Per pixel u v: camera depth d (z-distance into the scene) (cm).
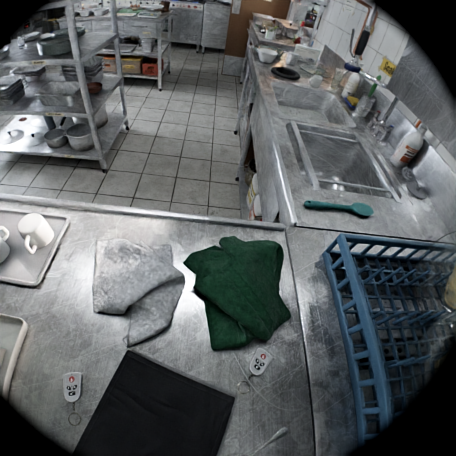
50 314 47.0
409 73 29.9
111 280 51.0
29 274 51.3
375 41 125.9
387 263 64.4
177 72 365.3
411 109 30.2
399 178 94.8
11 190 177.5
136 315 48.8
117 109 271.6
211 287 51.6
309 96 152.1
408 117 103.7
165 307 48.6
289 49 218.6
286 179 82.0
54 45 125.4
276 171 88.9
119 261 54.6
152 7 252.0
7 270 51.0
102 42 155.5
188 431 37.4
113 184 193.9
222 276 52.5
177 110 283.7
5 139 188.3
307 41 246.5
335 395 43.2
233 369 45.0
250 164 187.7
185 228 65.3
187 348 46.6
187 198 193.4
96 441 34.2
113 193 187.6
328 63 183.7
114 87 190.8
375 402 41.1
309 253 64.8
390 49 113.1
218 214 186.4
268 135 105.4
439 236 75.7
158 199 189.1
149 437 36.0
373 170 106.6
